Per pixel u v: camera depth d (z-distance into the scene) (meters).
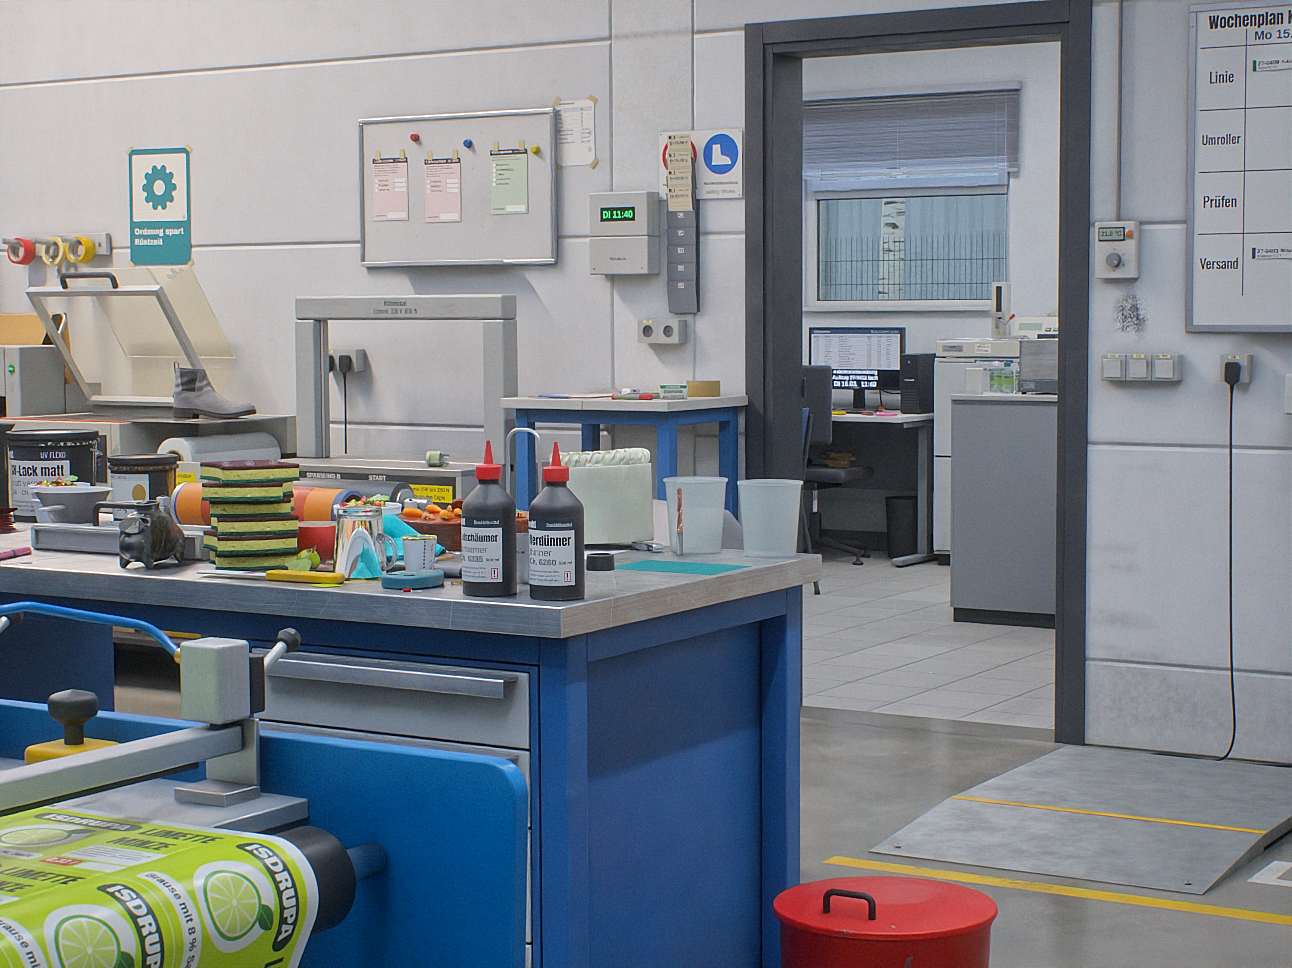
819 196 12.278
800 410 7.346
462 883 1.326
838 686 7.816
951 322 11.839
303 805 1.377
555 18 7.501
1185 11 6.426
